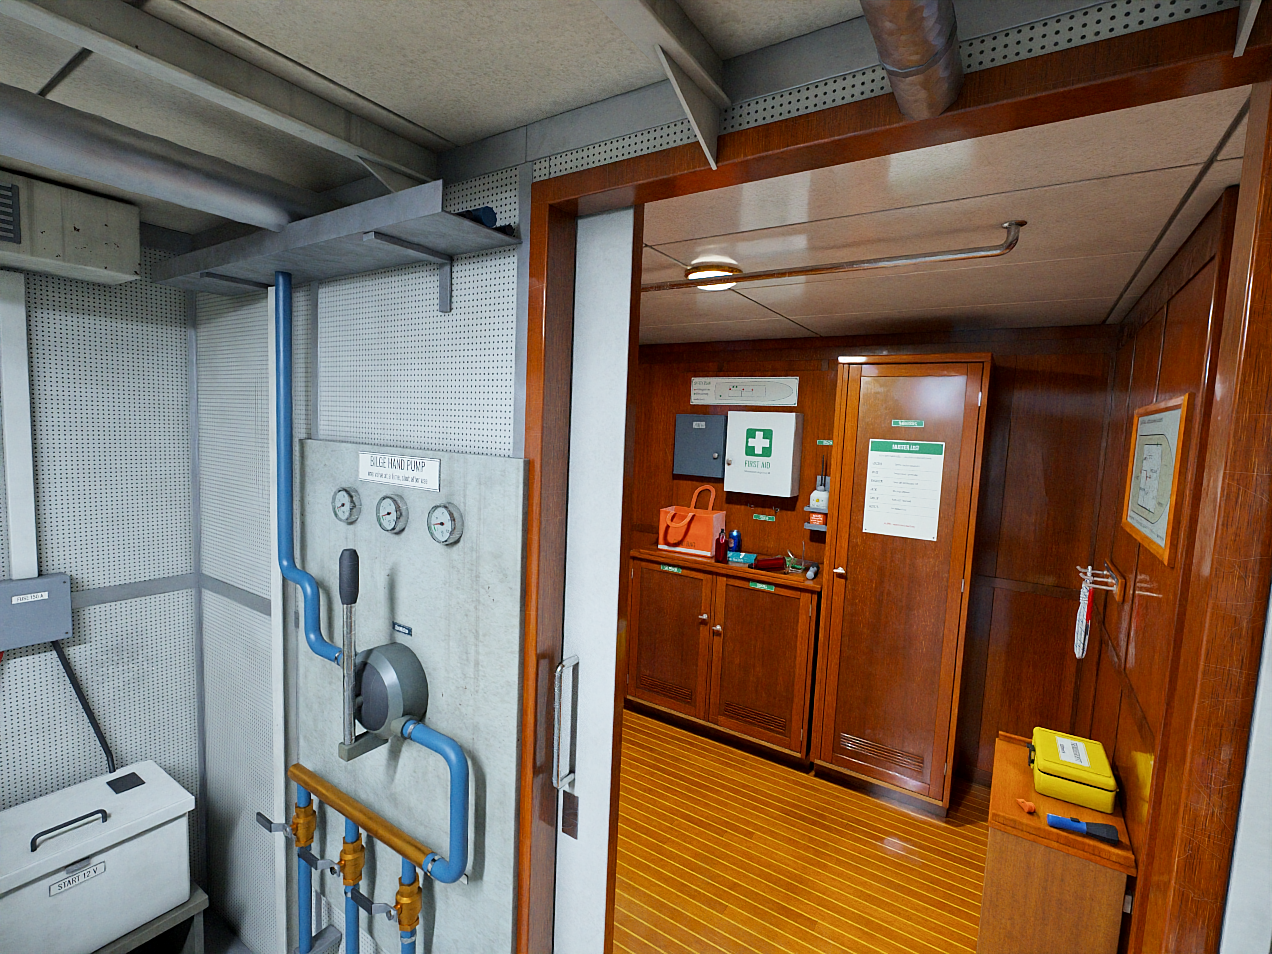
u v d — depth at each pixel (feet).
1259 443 1.715
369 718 3.674
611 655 3.362
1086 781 4.754
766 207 4.238
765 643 9.079
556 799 3.623
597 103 2.937
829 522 8.435
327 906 4.784
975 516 7.435
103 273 4.597
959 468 7.506
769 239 4.943
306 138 3.017
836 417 8.309
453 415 3.650
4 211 4.052
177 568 5.647
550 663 3.464
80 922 4.368
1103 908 4.210
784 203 4.149
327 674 4.466
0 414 4.580
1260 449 1.715
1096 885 4.226
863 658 8.290
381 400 4.044
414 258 3.664
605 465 3.318
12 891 4.044
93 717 5.135
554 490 3.365
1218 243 3.597
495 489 3.378
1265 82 1.722
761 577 8.970
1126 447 6.293
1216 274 3.602
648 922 6.140
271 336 4.515
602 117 2.925
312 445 4.419
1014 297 6.554
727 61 2.556
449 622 3.658
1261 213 1.690
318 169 3.903
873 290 6.522
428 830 3.882
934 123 2.164
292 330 4.612
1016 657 8.528
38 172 4.143
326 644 4.107
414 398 3.849
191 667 5.813
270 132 3.409
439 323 3.678
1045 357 8.163
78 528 5.022
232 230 5.065
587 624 3.447
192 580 5.748
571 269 3.327
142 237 5.209
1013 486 8.445
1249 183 1.779
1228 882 1.809
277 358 4.201
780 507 10.294
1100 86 1.893
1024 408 8.326
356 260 3.769
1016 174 3.536
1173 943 1.877
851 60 2.281
